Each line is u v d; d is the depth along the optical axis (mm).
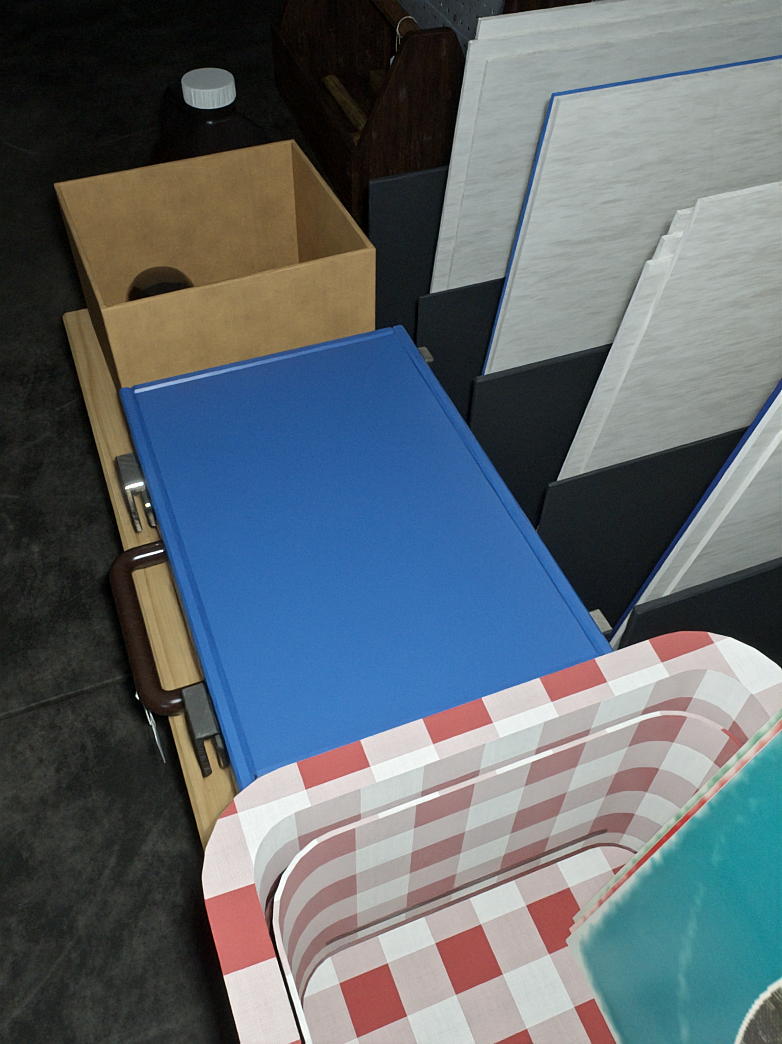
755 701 359
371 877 392
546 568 505
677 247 439
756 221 440
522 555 509
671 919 384
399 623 478
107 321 588
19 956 638
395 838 370
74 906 660
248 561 503
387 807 353
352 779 332
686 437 606
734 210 427
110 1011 616
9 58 1585
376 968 441
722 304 489
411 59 1126
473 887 459
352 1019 427
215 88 870
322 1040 421
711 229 432
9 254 1197
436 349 761
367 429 574
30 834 694
